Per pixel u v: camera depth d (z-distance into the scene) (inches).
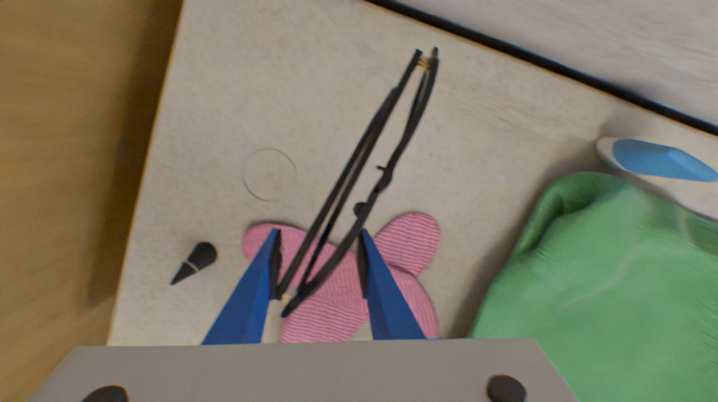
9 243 13.15
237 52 15.28
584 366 17.28
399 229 16.57
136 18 15.58
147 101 18.46
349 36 15.10
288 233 16.54
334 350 2.88
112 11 14.15
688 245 14.74
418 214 16.46
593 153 15.93
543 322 16.73
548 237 14.97
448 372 2.74
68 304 17.55
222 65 15.39
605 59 13.60
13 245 13.34
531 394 2.59
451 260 16.99
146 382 2.52
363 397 2.50
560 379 2.73
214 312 17.66
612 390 17.62
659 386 17.43
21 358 15.76
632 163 13.95
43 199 13.96
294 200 16.51
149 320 17.79
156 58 17.96
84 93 14.20
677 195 16.24
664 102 15.82
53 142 13.53
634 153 13.38
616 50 12.44
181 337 17.95
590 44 12.78
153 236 16.93
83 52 13.47
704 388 17.05
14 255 13.53
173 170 16.31
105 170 17.06
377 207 16.53
